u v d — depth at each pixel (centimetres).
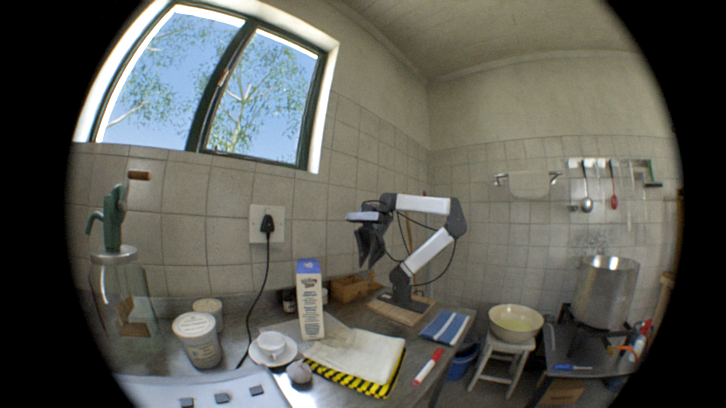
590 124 53.5
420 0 60.3
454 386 71.8
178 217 30.8
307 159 74.9
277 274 54.5
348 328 43.2
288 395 18.1
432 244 55.6
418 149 130.1
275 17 46.8
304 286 36.8
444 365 28.3
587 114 53.8
